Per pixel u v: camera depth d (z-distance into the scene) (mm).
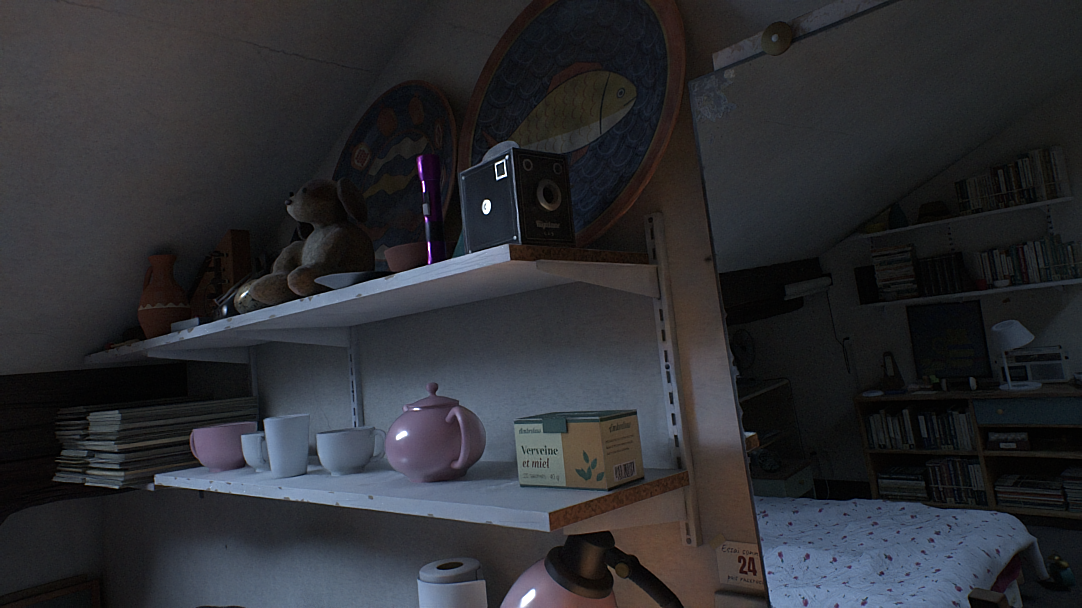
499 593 1115
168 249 1546
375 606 1350
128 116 1210
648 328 919
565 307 1019
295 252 1117
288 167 1465
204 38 1136
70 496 1930
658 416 908
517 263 754
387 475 1067
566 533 721
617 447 790
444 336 1212
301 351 1553
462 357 1179
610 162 895
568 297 1015
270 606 1643
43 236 1374
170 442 1513
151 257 1513
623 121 896
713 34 856
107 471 1492
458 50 1184
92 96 1151
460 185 835
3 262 1394
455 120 1190
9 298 1490
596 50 956
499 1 1115
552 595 795
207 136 1313
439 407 972
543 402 1049
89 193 1324
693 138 874
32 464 1729
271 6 1133
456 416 919
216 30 1132
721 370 847
